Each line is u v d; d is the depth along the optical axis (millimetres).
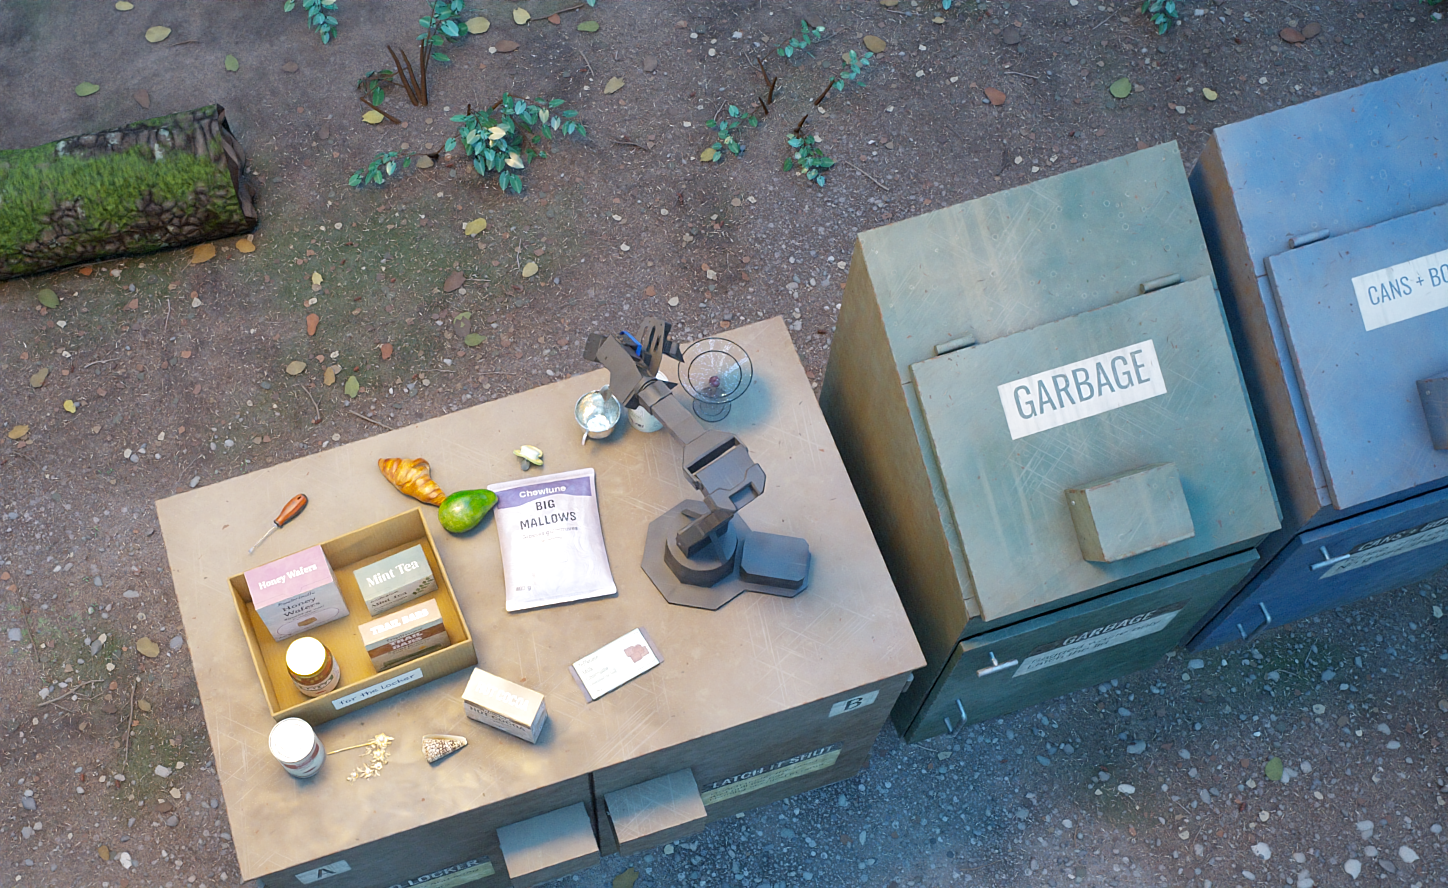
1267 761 3721
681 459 3016
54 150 4163
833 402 3401
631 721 2830
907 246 2911
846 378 3250
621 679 2849
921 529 3056
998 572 2909
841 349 3224
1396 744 3722
